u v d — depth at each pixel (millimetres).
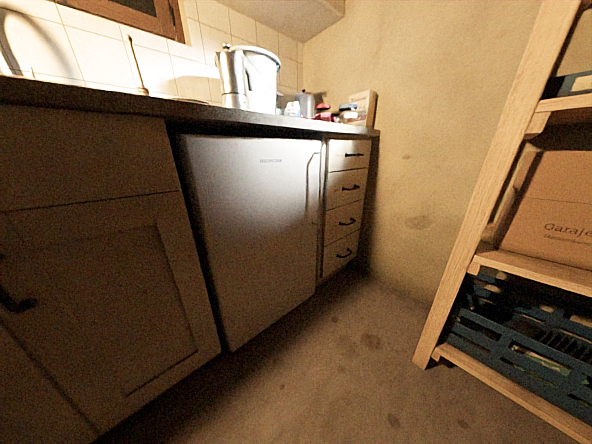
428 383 649
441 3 673
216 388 648
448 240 843
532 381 502
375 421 560
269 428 550
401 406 592
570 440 516
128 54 691
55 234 329
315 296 1056
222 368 708
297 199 723
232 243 584
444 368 693
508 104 384
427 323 631
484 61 633
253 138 536
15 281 314
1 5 514
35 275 327
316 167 745
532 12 542
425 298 988
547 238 446
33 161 293
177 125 498
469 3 625
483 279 743
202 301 560
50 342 363
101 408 456
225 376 682
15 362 339
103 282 398
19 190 292
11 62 546
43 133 292
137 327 467
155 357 519
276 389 641
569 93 354
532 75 354
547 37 333
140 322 468
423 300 998
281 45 1066
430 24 708
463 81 681
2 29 524
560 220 426
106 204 362
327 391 633
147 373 517
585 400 439
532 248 468
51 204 317
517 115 379
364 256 1214
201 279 538
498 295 721
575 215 409
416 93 793
